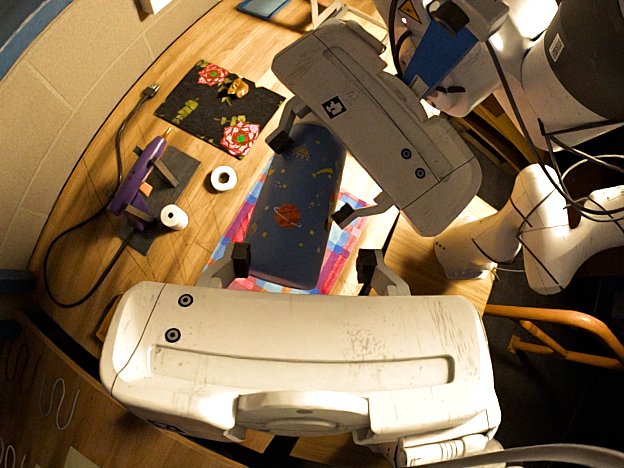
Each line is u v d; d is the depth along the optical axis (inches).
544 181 15.81
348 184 25.03
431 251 29.56
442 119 7.57
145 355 4.46
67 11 11.18
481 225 23.13
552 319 32.49
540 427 64.58
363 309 5.63
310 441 25.26
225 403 3.93
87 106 19.48
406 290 6.43
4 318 17.90
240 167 23.82
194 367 4.54
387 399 4.22
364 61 8.00
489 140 64.46
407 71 7.25
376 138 8.33
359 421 4.30
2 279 14.59
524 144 57.80
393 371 4.72
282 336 5.09
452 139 7.56
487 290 30.25
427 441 4.01
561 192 7.48
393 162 8.34
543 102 6.17
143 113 23.03
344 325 5.34
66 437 17.69
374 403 4.16
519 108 7.69
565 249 14.56
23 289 17.68
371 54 7.93
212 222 22.95
